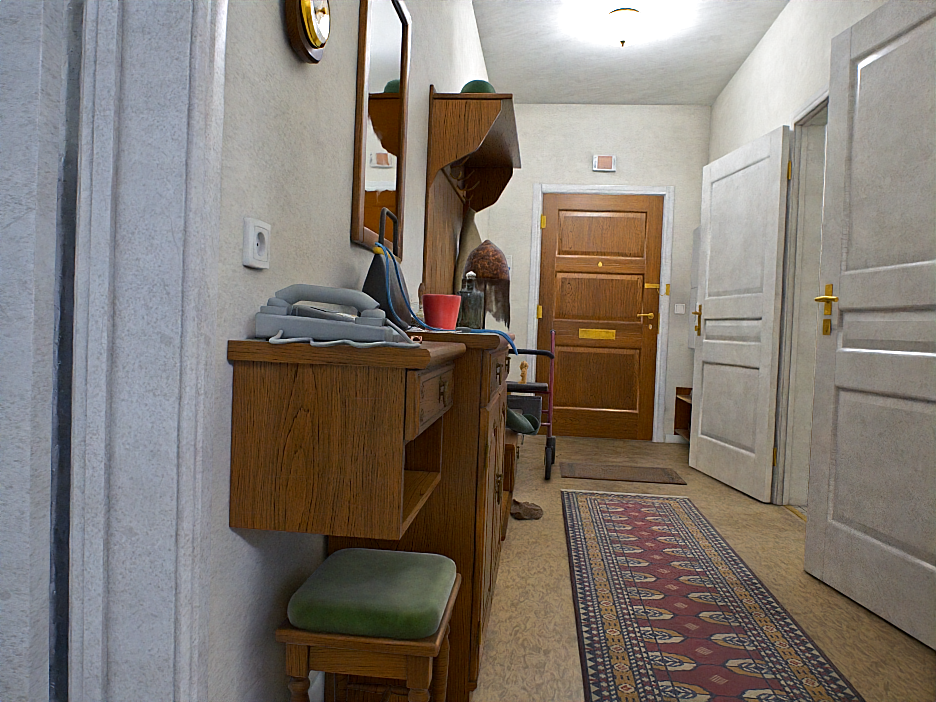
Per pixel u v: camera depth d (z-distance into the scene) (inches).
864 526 85.99
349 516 39.87
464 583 57.86
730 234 157.22
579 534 111.93
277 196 46.14
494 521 72.47
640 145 211.89
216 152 36.10
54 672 39.75
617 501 134.93
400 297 62.65
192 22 34.05
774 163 138.65
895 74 83.06
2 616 33.65
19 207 33.03
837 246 93.31
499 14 154.23
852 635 77.23
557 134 214.45
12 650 33.66
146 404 34.54
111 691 35.14
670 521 121.80
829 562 92.37
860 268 89.01
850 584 87.82
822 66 123.48
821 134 135.32
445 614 46.06
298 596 44.02
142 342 34.48
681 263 211.48
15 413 33.31
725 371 157.29
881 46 85.97
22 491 33.40
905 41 81.51
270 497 40.34
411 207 92.23
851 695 63.48
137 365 34.54
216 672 39.86
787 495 137.25
